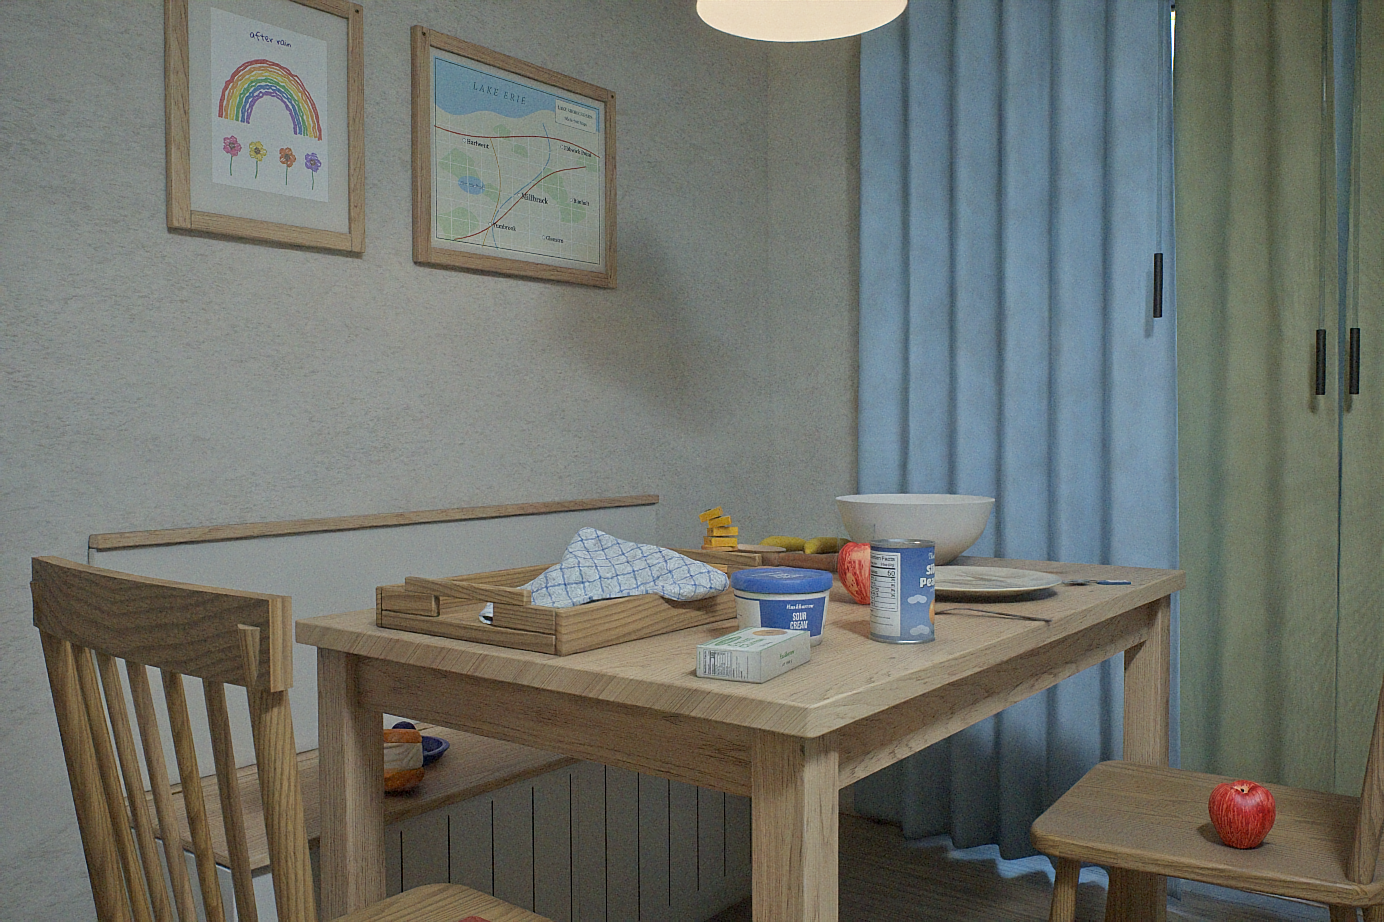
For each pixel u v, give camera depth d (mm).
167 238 1809
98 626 943
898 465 2854
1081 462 2544
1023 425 2607
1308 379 2372
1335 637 2346
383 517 2102
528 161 2405
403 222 2171
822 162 3024
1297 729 2394
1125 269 2442
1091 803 1703
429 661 1325
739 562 1644
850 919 2369
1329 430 2352
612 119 2595
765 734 1069
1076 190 2517
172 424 1821
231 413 1901
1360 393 2321
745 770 1108
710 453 2943
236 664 817
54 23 1668
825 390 3038
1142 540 2449
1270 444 2436
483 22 2318
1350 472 2331
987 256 2683
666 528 2807
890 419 2851
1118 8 2431
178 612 857
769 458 3150
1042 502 2633
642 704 1132
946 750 2798
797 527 3102
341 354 2067
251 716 812
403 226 2171
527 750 2002
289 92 1960
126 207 1757
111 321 1742
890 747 1213
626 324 2679
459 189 2260
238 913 893
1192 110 2491
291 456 1991
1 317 1620
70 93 1688
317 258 2025
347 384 2079
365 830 1485
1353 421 2327
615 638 1304
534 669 1221
